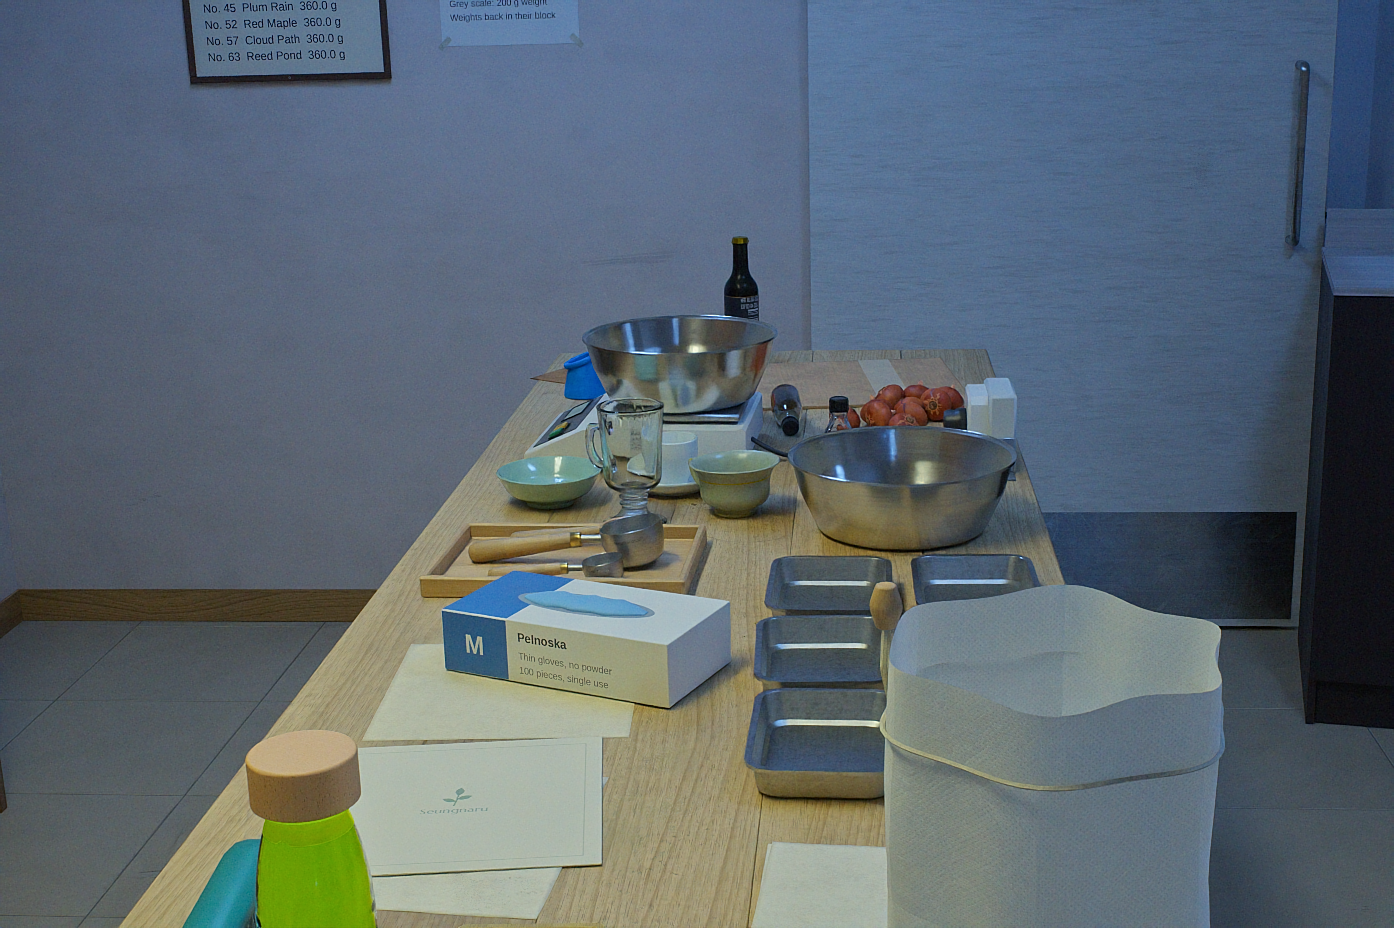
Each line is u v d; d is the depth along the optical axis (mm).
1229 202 3802
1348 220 3718
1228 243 3824
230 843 1312
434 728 1502
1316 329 3857
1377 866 2992
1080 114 3780
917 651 915
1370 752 3419
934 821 829
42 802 3375
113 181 4048
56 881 3074
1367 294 3290
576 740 1466
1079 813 790
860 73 3796
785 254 3962
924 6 3749
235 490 4221
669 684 1519
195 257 4079
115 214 4068
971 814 810
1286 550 3990
